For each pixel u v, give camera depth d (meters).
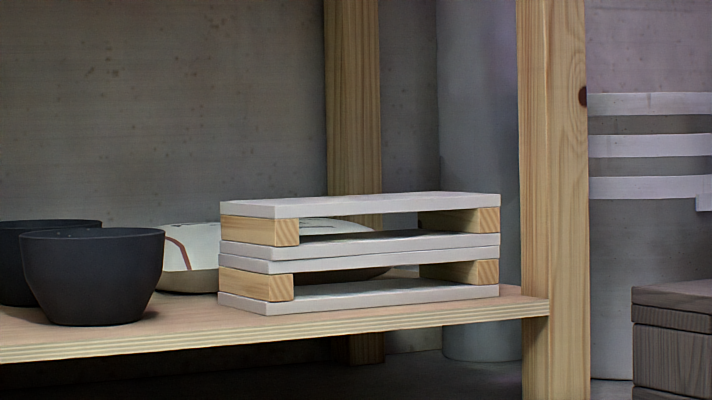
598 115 2.034
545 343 1.819
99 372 2.156
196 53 2.212
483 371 2.185
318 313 1.728
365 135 2.257
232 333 1.624
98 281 1.615
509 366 2.223
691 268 2.047
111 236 1.614
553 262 1.810
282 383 2.122
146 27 2.175
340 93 2.249
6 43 2.080
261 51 2.258
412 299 1.792
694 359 1.786
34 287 1.647
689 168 2.030
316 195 2.306
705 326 1.767
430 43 2.390
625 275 2.044
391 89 2.361
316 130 2.304
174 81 2.198
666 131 2.023
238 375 2.197
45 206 2.112
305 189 2.298
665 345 1.832
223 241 1.817
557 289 1.814
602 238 2.049
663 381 1.837
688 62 2.632
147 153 2.181
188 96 2.209
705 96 2.033
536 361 1.836
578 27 1.819
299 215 1.719
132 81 2.169
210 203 2.229
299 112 2.291
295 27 2.284
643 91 2.587
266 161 2.269
